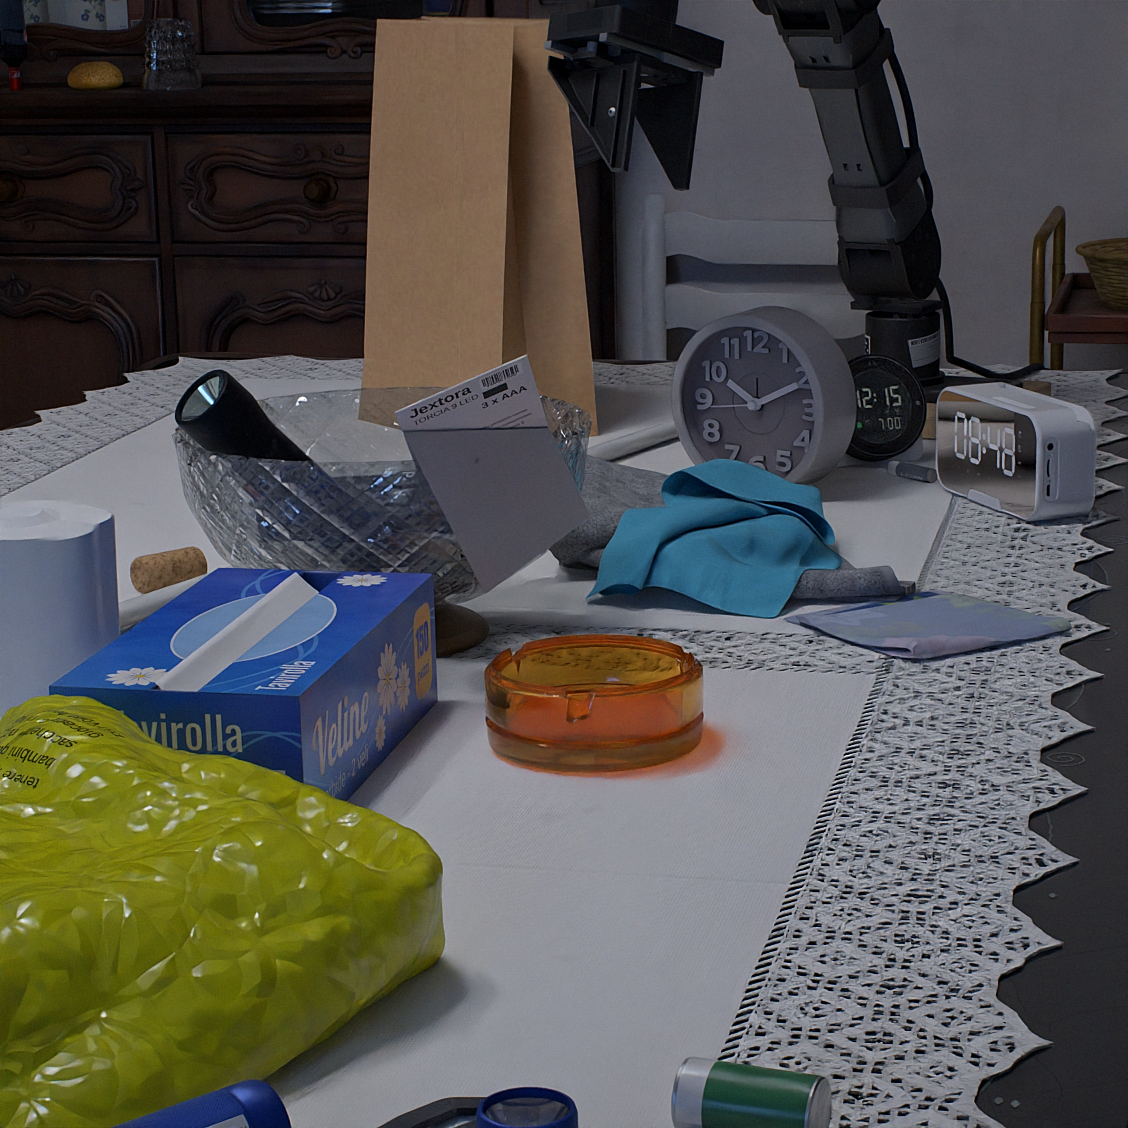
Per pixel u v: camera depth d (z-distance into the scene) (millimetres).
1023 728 1340
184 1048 915
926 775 1271
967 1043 967
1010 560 1691
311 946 963
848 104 2038
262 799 1074
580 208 3718
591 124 1766
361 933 978
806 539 1658
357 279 3553
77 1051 902
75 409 2306
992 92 3733
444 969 1049
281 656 1245
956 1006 1000
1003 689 1409
